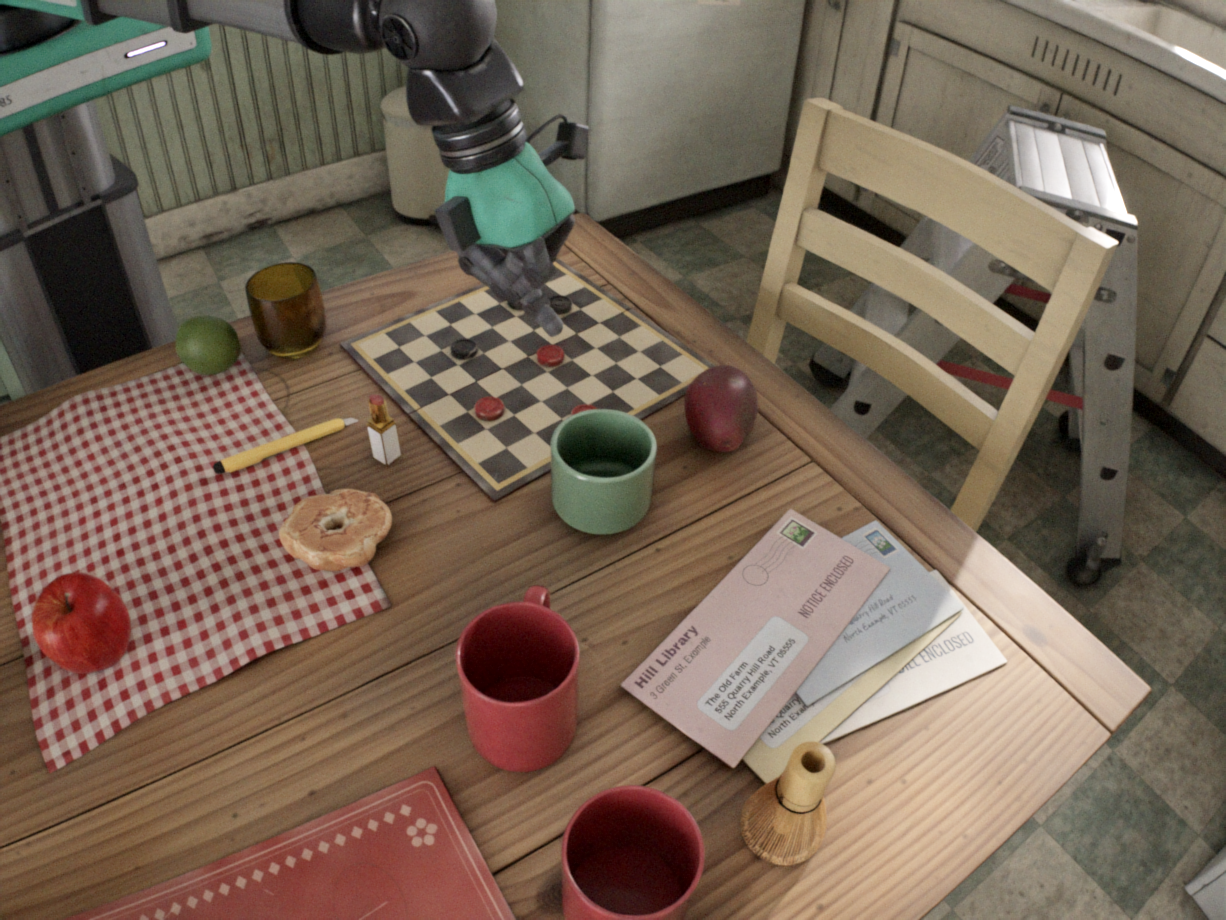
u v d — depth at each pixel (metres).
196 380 0.893
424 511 0.774
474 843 0.552
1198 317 1.774
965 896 1.216
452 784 0.588
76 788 0.557
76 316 1.270
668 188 2.506
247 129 2.381
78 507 0.753
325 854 0.538
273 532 0.746
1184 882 1.200
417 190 2.529
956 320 0.975
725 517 0.783
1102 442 1.494
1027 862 1.253
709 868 0.550
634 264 1.089
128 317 1.345
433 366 0.919
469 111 0.518
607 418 0.768
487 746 0.581
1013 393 0.930
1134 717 1.446
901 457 1.940
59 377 1.297
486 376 0.911
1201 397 1.834
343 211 2.670
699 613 0.693
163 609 0.677
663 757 0.610
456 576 0.723
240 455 0.796
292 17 0.530
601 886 0.535
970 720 0.635
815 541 0.753
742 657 0.664
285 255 2.472
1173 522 1.814
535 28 2.309
